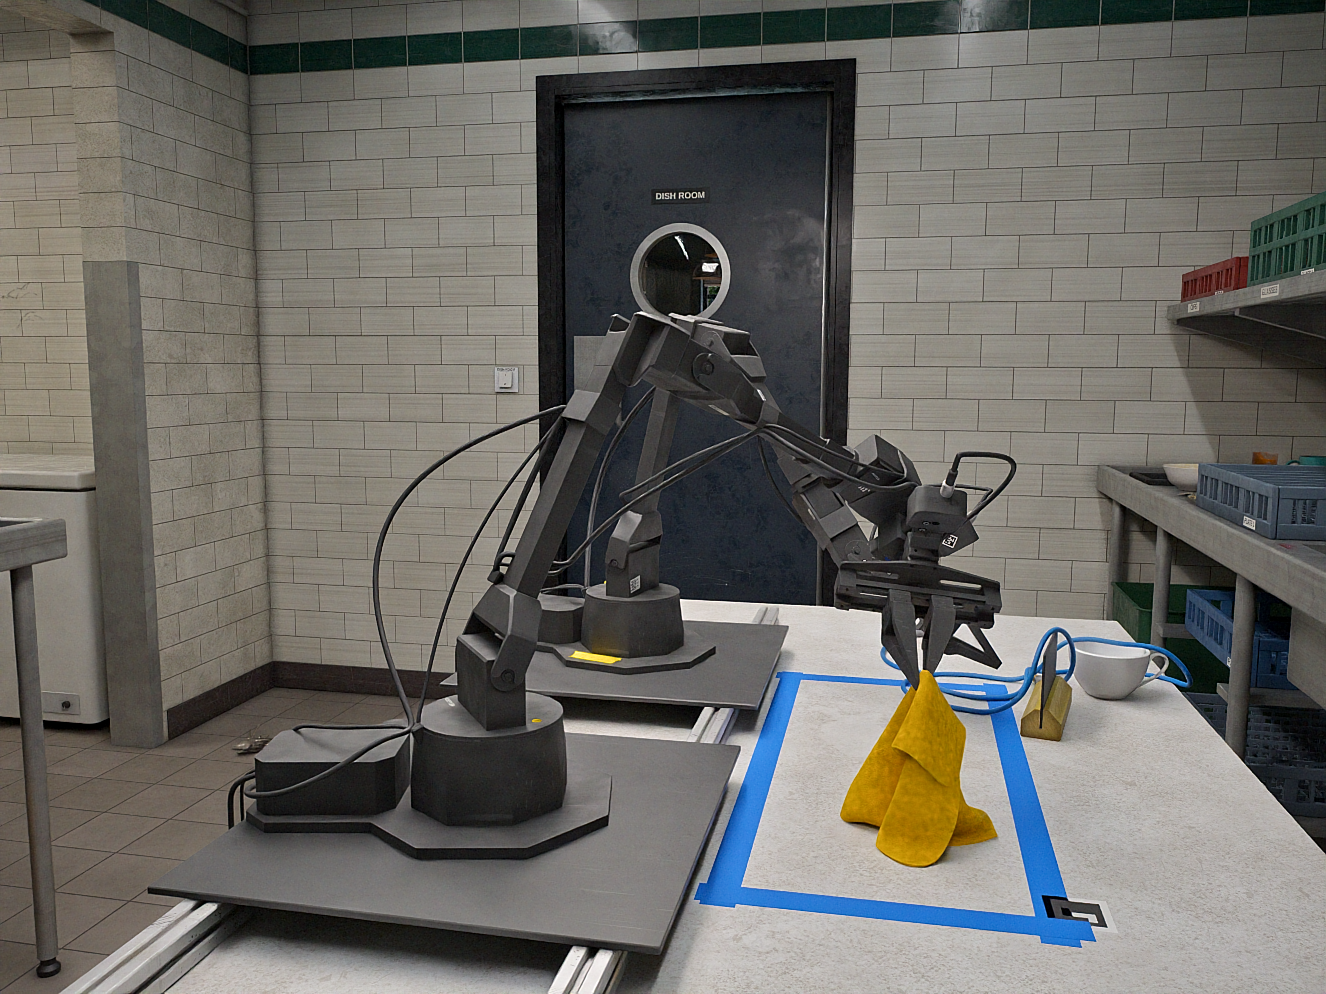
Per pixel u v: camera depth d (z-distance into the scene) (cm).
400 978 71.5
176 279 336.2
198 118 344.4
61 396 400.9
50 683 343.1
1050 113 317.3
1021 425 329.4
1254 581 182.0
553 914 72.8
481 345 363.5
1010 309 326.1
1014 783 105.6
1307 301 243.1
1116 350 321.1
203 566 353.7
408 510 376.4
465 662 90.3
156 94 324.7
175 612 340.5
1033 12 314.8
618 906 74.0
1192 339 316.4
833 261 335.0
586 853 82.0
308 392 379.2
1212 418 317.7
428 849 80.8
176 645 341.5
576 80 345.4
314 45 363.2
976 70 320.3
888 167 328.8
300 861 80.4
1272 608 295.8
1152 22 308.8
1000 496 333.2
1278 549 173.2
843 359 337.9
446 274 363.1
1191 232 313.1
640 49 340.3
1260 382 313.8
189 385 343.9
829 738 118.3
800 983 71.1
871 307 334.8
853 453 102.2
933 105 324.0
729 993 69.9
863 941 76.4
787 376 350.8
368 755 87.6
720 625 155.0
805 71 330.1
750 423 96.6
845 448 103.1
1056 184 319.3
